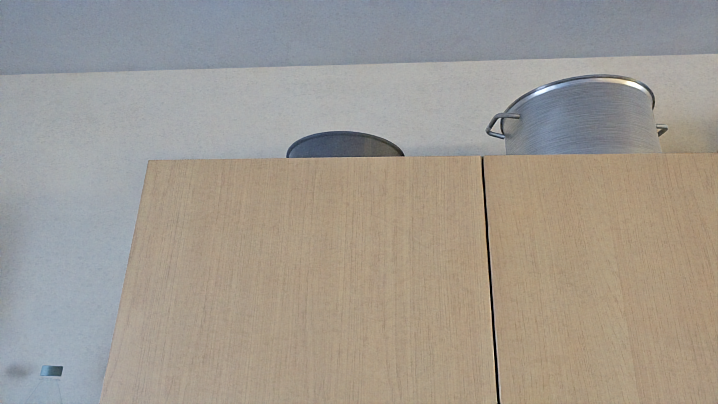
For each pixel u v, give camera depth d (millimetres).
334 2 974
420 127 1079
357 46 1093
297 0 971
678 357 579
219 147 1103
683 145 1013
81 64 1182
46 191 1099
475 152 1046
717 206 639
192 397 608
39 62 1179
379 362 605
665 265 618
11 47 1130
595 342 592
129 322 649
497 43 1072
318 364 610
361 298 635
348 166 704
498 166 685
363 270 648
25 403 936
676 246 625
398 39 1068
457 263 641
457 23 1018
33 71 1213
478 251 644
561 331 600
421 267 643
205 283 659
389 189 686
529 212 657
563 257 632
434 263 643
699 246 623
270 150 1089
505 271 632
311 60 1144
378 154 808
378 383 596
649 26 1011
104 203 1076
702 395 562
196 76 1179
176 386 615
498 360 594
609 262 625
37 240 1057
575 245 636
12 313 1003
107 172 1104
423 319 619
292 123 1109
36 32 1080
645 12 975
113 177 1098
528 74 1104
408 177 690
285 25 1038
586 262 627
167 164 730
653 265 619
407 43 1080
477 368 593
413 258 648
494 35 1048
